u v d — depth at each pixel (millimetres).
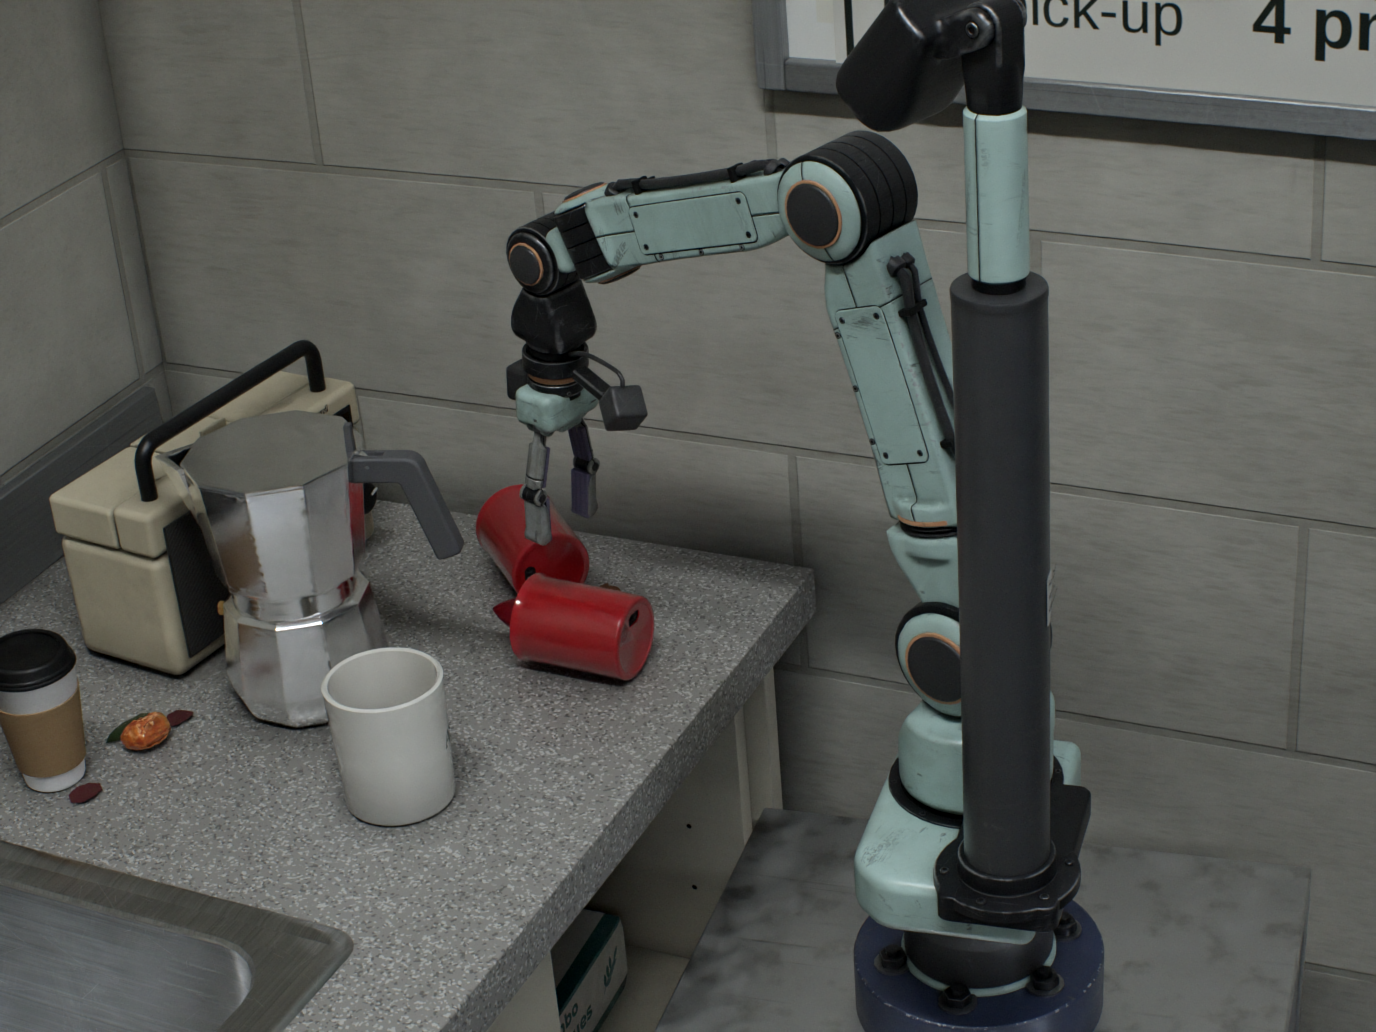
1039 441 1298
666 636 1813
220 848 1611
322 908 1543
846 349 1442
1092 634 1828
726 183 1460
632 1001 2044
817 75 1685
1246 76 1556
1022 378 1274
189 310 2068
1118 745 1865
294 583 1674
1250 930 1680
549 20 1780
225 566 1679
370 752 1587
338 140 1915
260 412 1885
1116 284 1684
